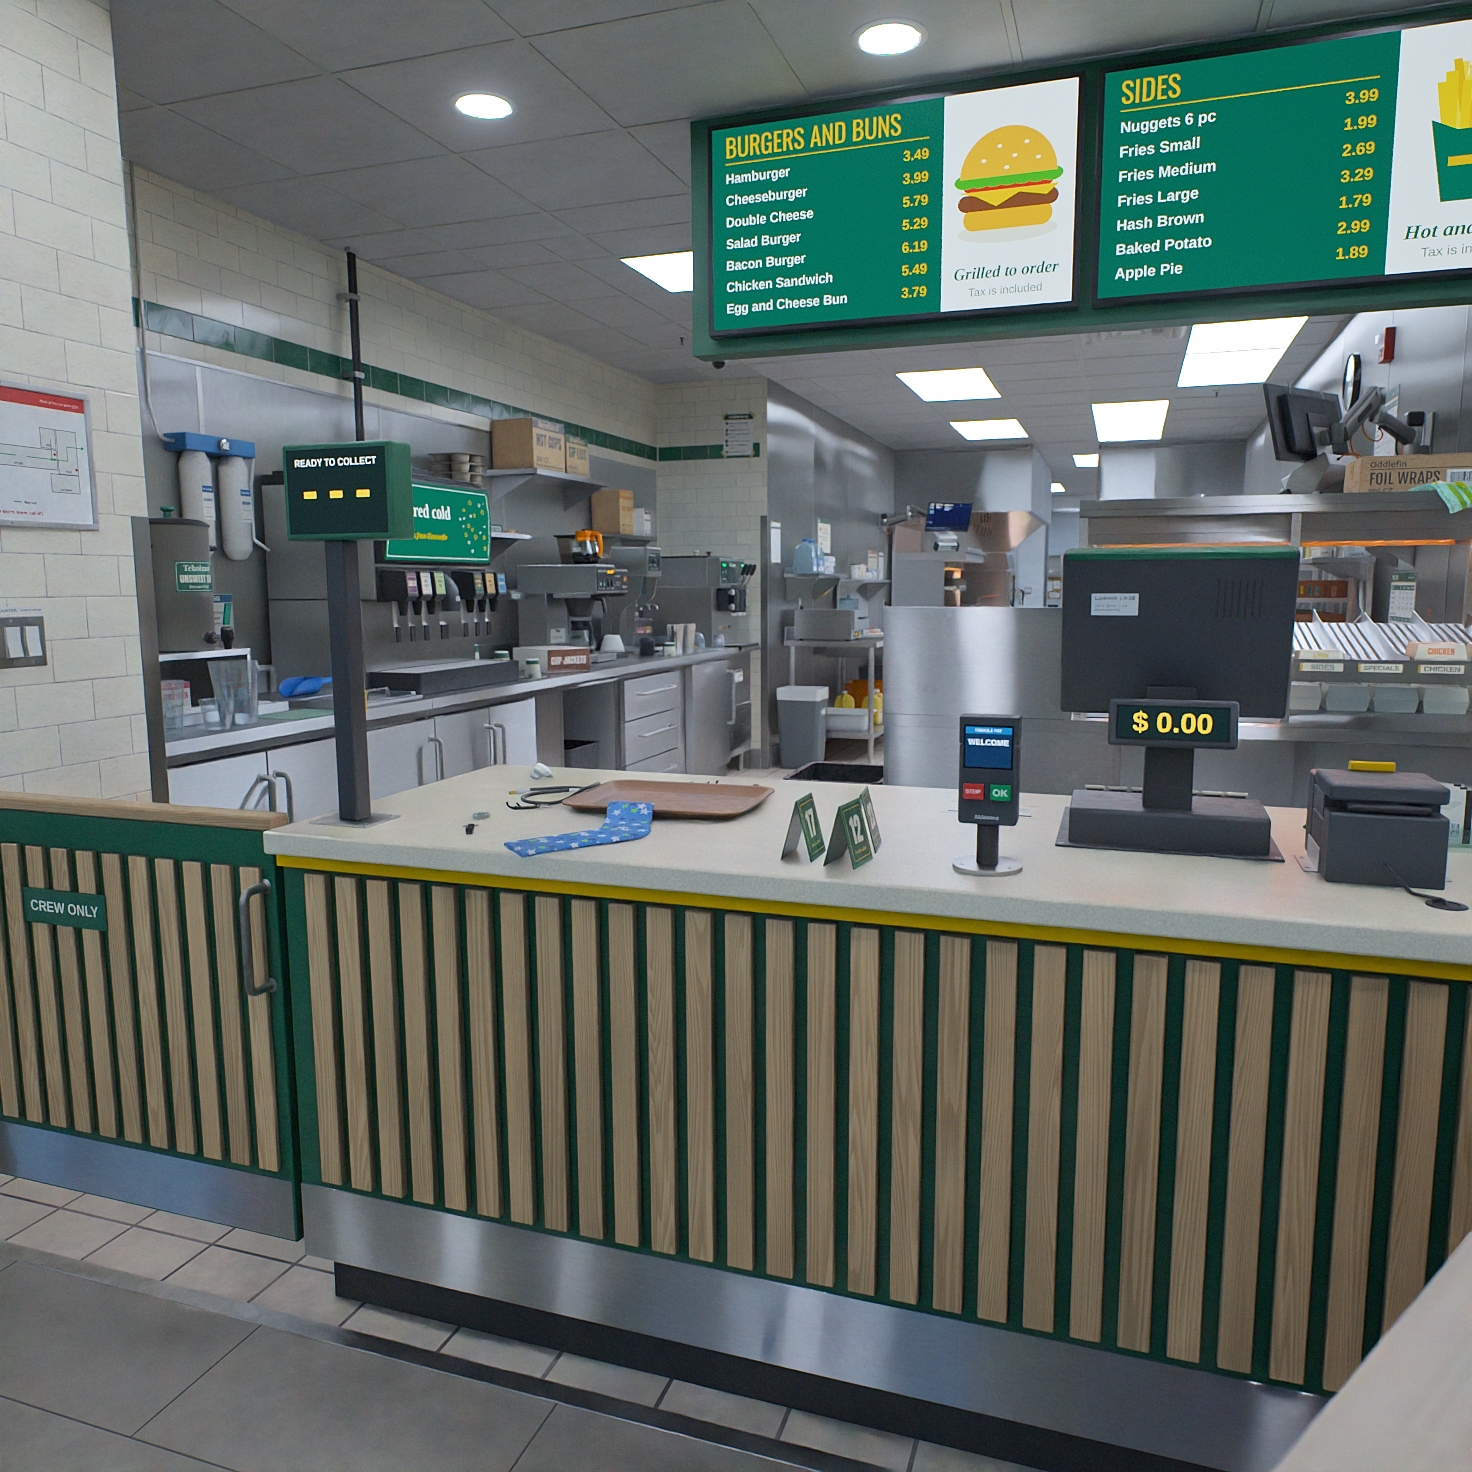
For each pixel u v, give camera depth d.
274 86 3.147
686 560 7.352
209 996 1.998
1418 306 2.904
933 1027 1.578
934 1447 1.703
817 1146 1.641
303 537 1.879
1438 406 4.106
